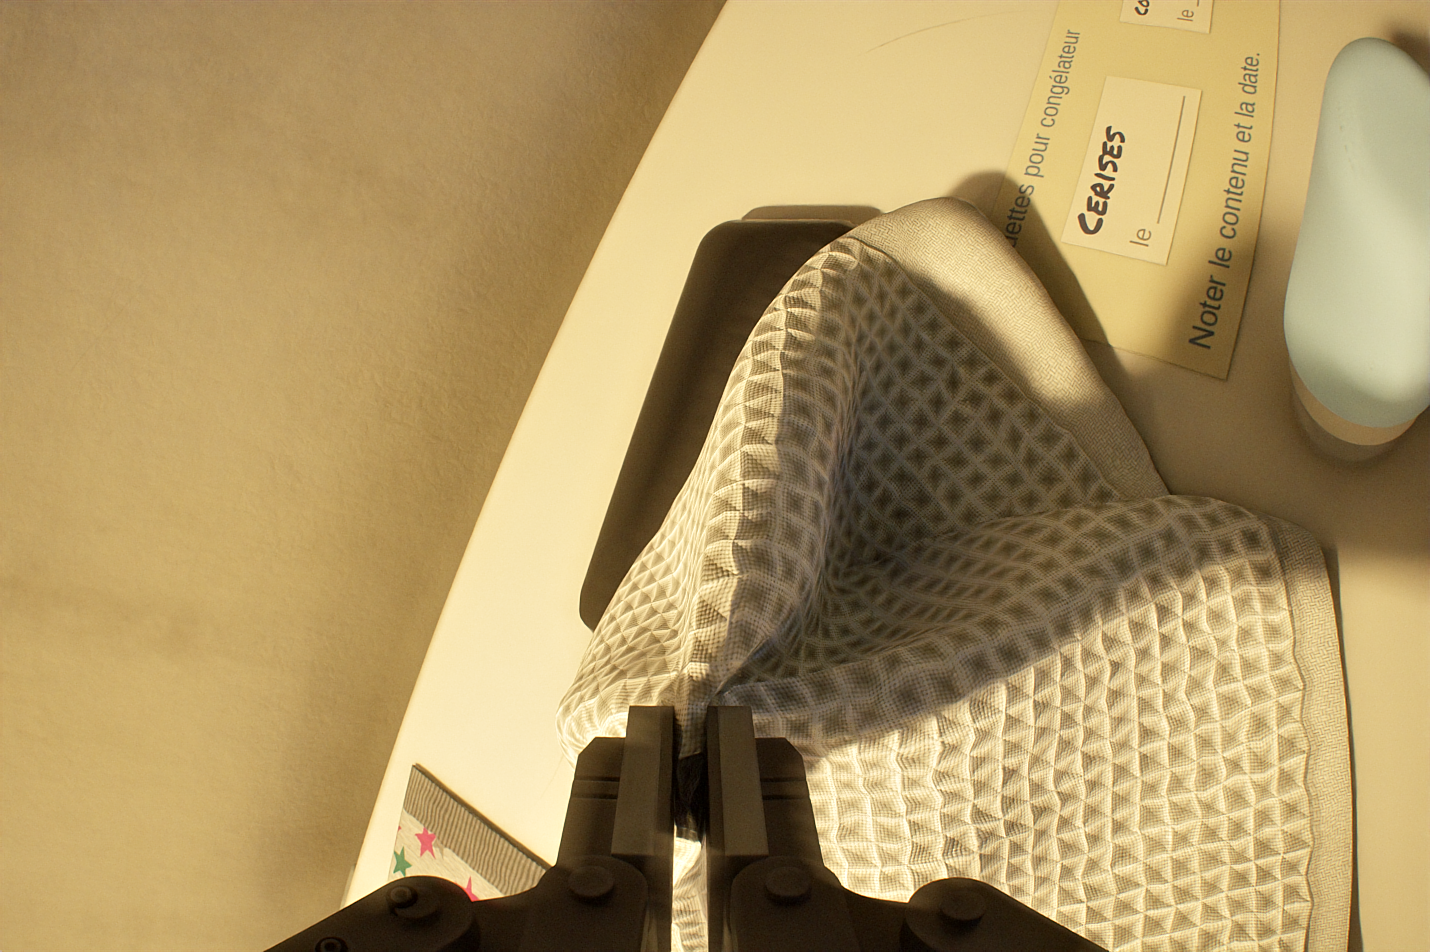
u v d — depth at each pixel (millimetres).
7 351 214
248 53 246
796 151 253
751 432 147
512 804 258
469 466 393
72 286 228
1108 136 182
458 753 282
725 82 286
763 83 272
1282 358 144
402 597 387
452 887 76
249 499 314
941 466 183
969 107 214
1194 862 128
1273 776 123
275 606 337
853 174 236
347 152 295
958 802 137
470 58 316
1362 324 71
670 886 93
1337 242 71
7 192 193
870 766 134
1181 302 163
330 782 384
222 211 265
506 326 382
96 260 233
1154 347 165
